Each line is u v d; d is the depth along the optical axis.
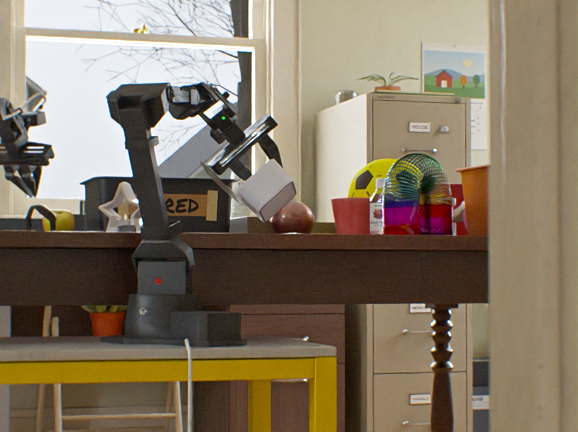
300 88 5.226
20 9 5.055
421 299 2.614
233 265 2.511
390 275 2.597
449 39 5.443
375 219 2.819
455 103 4.758
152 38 5.140
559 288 0.621
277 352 2.114
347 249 2.533
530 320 0.624
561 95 0.623
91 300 2.434
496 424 0.685
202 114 2.541
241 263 2.515
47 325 4.404
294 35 5.238
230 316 2.165
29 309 4.739
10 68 4.926
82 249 2.433
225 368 2.095
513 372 0.640
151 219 2.264
